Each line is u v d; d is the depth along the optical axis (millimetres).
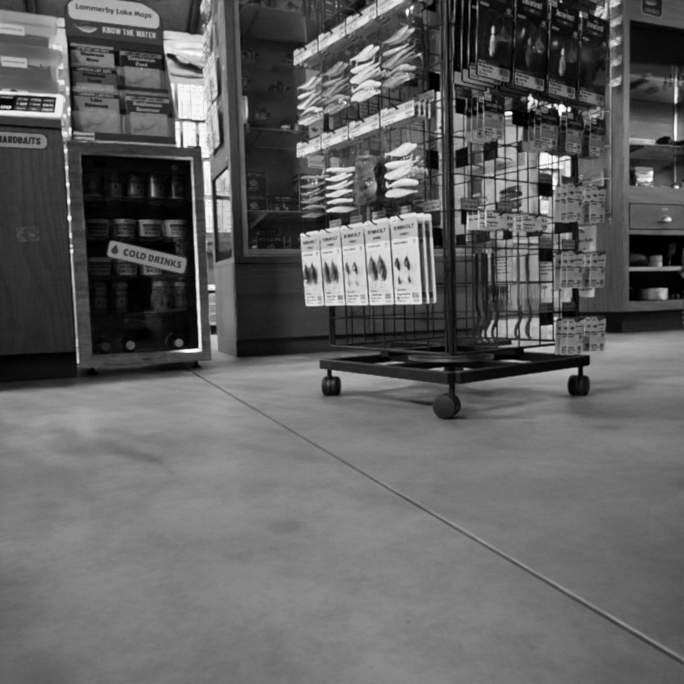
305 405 1614
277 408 1582
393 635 504
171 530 753
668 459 1000
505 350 1482
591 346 1538
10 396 1942
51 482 975
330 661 471
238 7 2965
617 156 3919
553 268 1688
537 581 591
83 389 2055
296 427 1339
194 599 576
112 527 769
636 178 4365
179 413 1552
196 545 704
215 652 487
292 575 620
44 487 949
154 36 2769
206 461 1075
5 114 2286
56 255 2318
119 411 1608
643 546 664
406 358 1813
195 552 684
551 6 1395
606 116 3982
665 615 523
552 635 497
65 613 557
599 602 548
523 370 1482
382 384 1961
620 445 1100
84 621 542
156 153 2452
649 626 506
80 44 2645
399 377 1484
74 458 1124
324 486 911
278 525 759
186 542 714
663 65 4531
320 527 748
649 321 4091
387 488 907
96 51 2669
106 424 1437
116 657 485
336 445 1164
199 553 681
